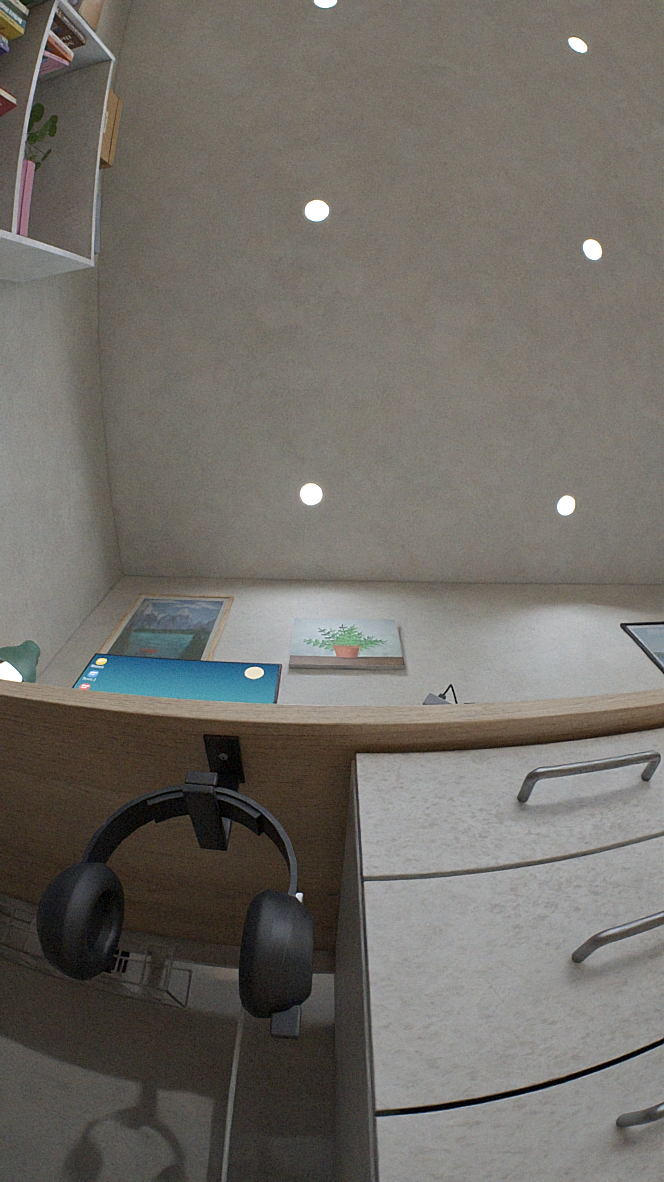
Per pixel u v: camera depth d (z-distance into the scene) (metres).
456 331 1.725
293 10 1.035
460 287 1.646
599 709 0.380
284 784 0.406
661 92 1.082
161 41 1.074
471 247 1.570
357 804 0.335
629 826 0.284
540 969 0.194
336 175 1.445
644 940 0.194
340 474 1.982
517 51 1.103
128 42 1.052
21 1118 0.253
